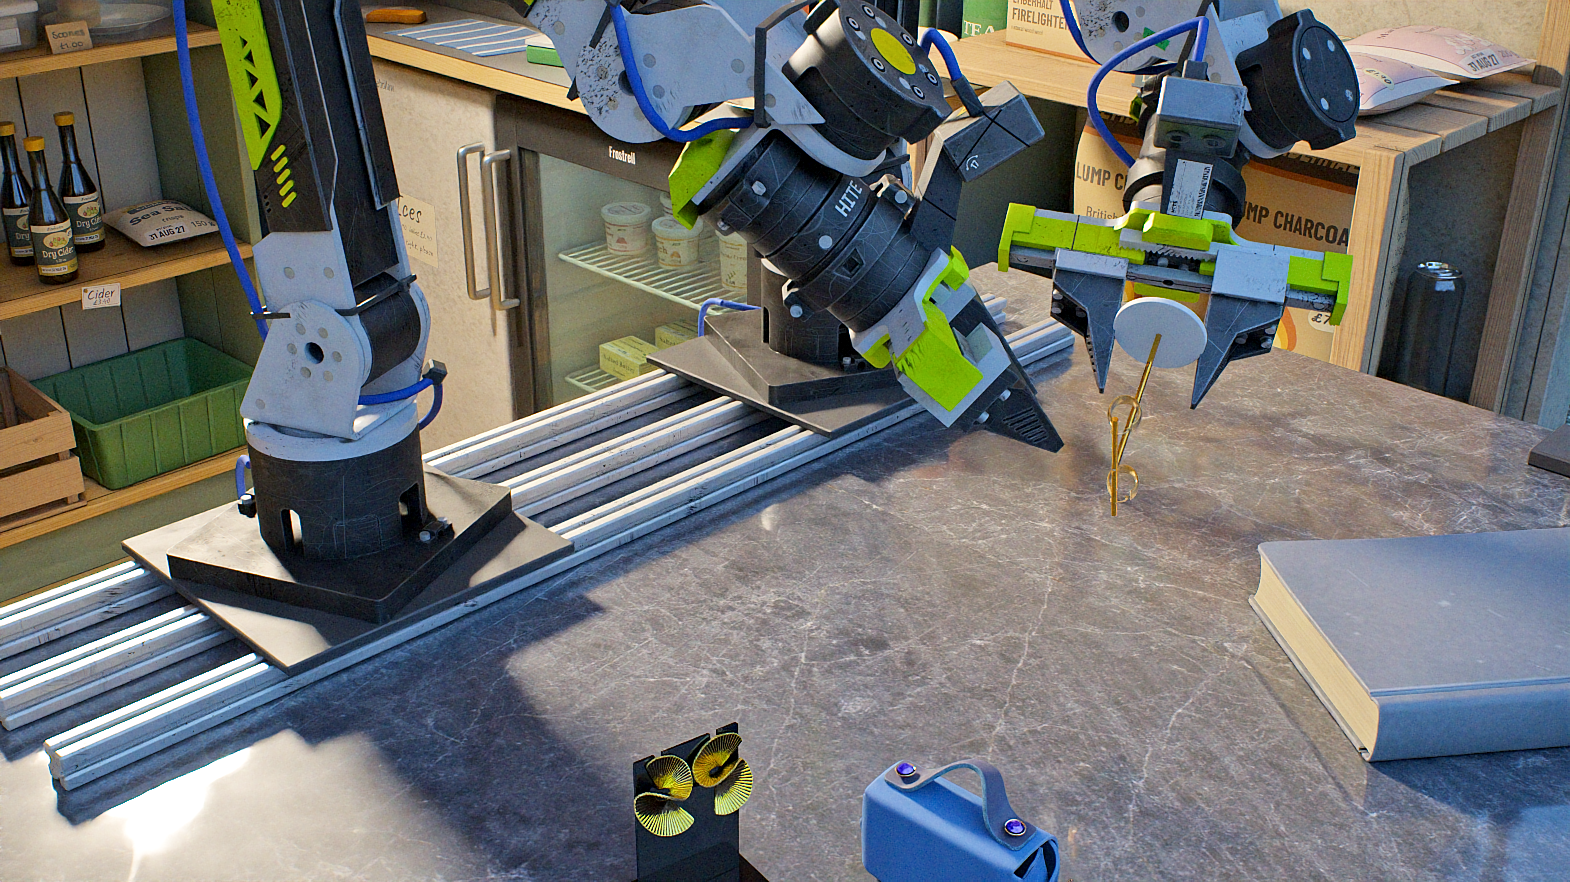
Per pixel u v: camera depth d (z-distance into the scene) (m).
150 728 0.803
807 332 1.157
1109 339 0.871
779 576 0.973
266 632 0.864
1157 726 0.838
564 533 0.983
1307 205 1.904
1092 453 1.127
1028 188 2.278
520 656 0.893
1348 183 1.876
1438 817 0.772
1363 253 1.597
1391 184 1.557
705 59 0.711
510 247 2.379
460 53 2.287
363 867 0.736
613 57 0.726
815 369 1.151
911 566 0.985
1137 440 1.146
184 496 2.868
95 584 0.924
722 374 1.180
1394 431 1.163
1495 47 1.784
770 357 1.170
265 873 0.731
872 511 1.048
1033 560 0.992
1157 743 0.824
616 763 0.807
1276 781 0.797
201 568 0.902
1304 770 0.805
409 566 0.897
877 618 0.931
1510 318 1.922
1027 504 1.058
